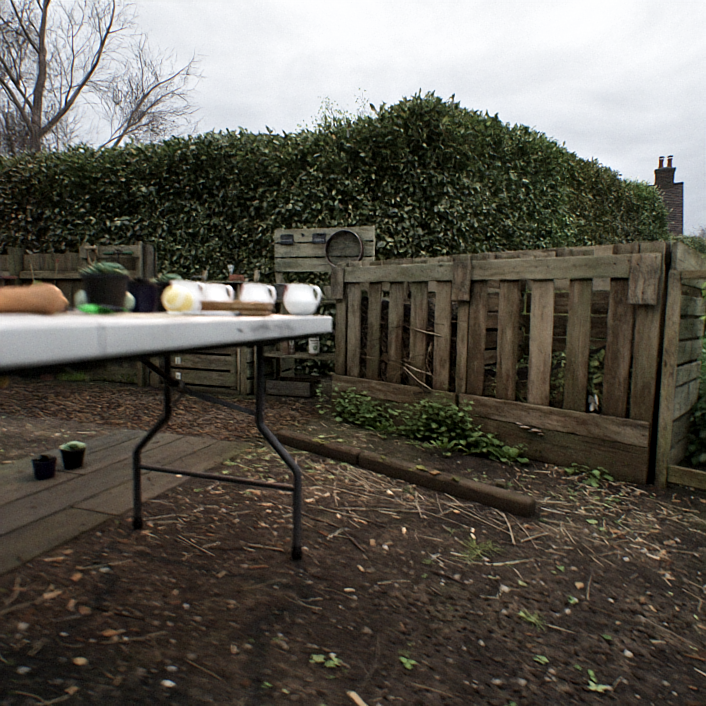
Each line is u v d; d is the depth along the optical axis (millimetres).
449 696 987
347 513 1866
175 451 2598
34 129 13381
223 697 976
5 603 1266
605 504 1992
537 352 2547
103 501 1928
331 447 2527
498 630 1199
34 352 579
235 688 999
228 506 1901
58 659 1071
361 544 1622
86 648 1106
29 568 1441
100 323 675
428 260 3000
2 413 3411
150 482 2143
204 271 4894
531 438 2564
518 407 2610
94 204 6384
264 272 5760
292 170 5629
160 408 3669
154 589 1343
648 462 2223
